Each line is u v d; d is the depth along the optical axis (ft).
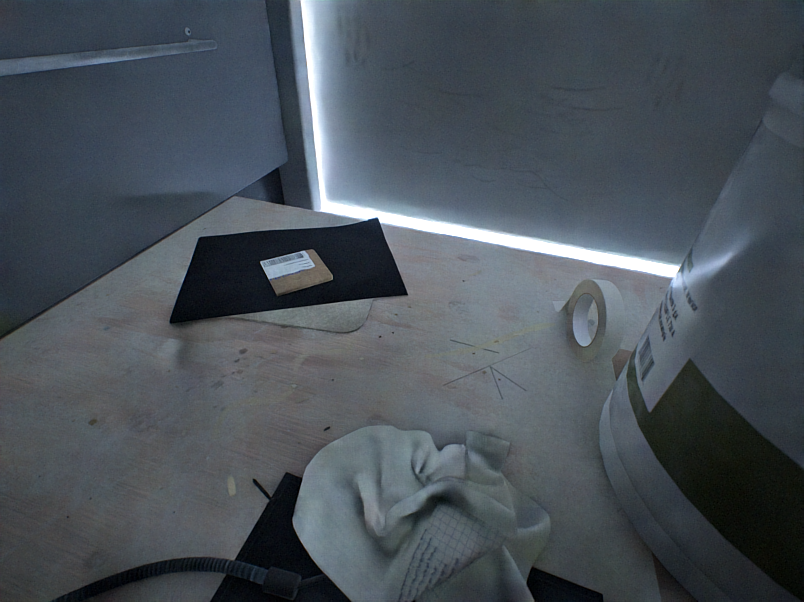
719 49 1.992
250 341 1.392
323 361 1.336
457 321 1.543
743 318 0.632
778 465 0.607
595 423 1.197
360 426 1.143
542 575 0.865
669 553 0.865
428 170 2.842
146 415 1.131
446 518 0.789
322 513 0.926
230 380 1.249
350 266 1.791
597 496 1.017
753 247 0.618
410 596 0.725
